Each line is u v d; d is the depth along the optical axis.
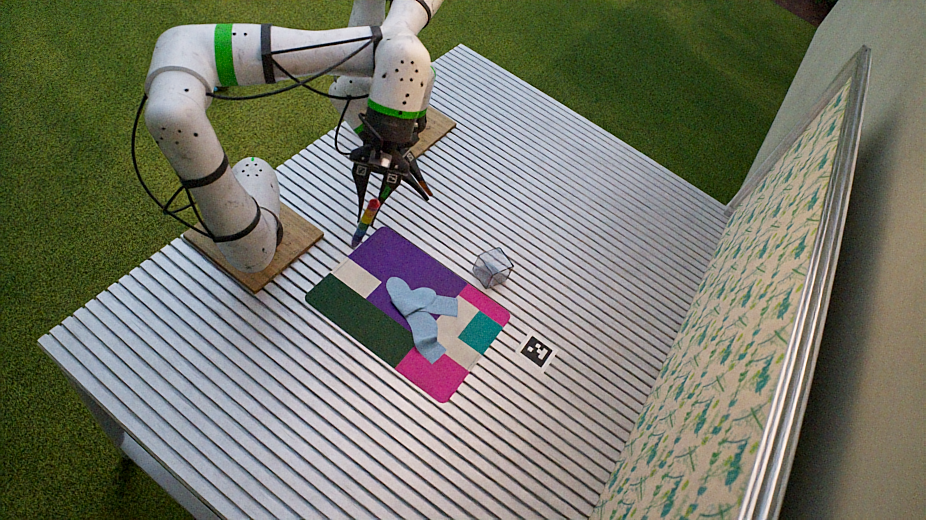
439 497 1.333
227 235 1.250
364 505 1.284
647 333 1.765
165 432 1.272
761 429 0.852
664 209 2.130
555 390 1.574
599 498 1.417
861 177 1.592
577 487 1.423
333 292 1.593
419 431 1.418
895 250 1.110
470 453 1.414
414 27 1.463
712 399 1.135
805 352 0.850
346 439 1.376
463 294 1.690
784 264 1.238
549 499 1.389
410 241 1.765
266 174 1.449
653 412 1.475
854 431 0.852
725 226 2.159
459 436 1.434
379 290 1.631
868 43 2.710
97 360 1.339
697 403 1.203
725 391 1.096
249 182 1.409
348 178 1.867
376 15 1.740
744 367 1.082
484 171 2.023
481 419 1.474
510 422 1.488
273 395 1.389
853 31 3.395
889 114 1.700
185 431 1.284
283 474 1.282
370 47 1.168
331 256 1.667
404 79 1.082
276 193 1.455
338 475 1.310
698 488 0.926
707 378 1.247
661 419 1.370
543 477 1.419
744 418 0.936
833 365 1.056
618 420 1.563
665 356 1.729
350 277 1.634
